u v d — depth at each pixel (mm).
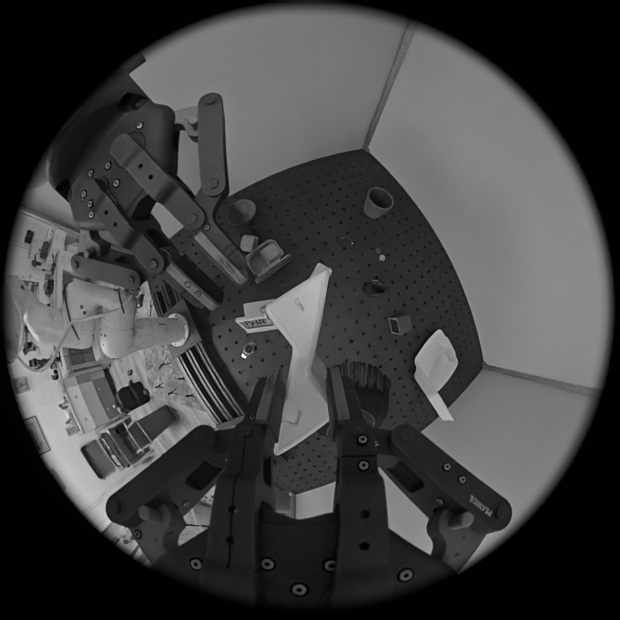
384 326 577
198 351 547
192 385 509
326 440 546
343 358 566
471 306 587
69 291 114
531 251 213
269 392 72
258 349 557
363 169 613
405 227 602
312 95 272
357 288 580
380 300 581
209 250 72
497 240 332
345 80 223
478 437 318
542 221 135
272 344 560
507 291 365
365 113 389
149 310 1371
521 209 189
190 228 62
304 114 346
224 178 57
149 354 1347
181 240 566
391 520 231
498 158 163
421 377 456
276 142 433
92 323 175
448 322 589
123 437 1011
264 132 369
